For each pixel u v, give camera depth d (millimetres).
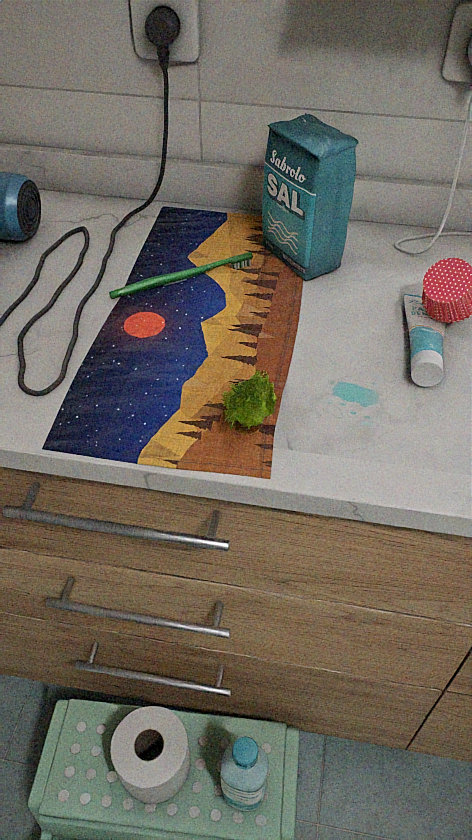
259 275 828
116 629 964
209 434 650
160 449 636
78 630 993
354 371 714
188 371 710
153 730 952
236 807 957
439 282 715
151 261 850
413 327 734
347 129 846
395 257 860
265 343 743
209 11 774
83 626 983
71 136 921
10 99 897
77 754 1017
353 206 905
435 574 701
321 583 758
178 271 835
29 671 1175
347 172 731
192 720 1051
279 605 817
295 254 808
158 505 698
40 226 907
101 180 944
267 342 744
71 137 922
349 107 826
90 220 918
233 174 901
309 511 622
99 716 1055
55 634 1022
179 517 708
